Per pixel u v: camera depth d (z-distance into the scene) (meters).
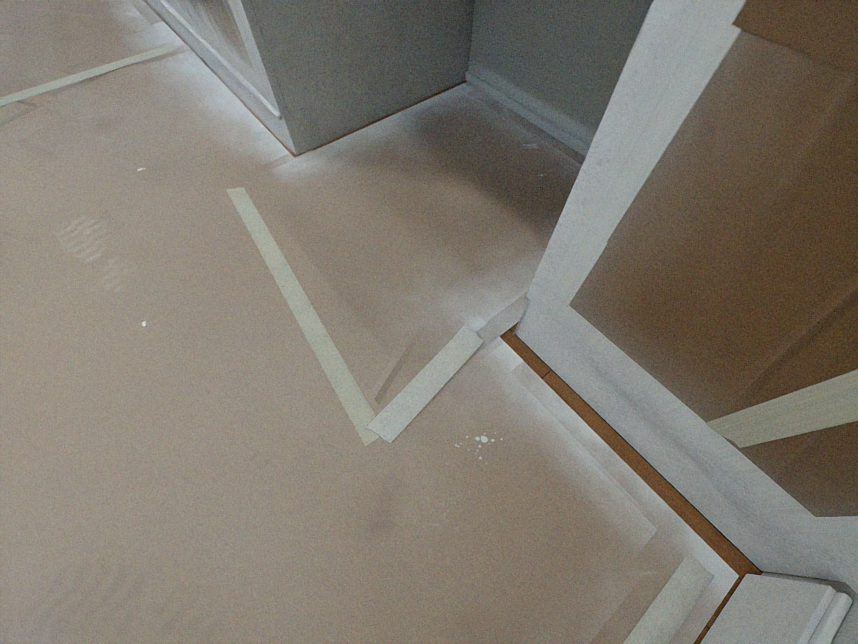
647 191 0.312
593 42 0.778
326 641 0.464
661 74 0.258
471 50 1.041
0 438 0.583
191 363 0.649
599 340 0.468
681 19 0.234
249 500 0.542
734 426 0.376
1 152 0.928
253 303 0.712
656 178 0.300
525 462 0.571
